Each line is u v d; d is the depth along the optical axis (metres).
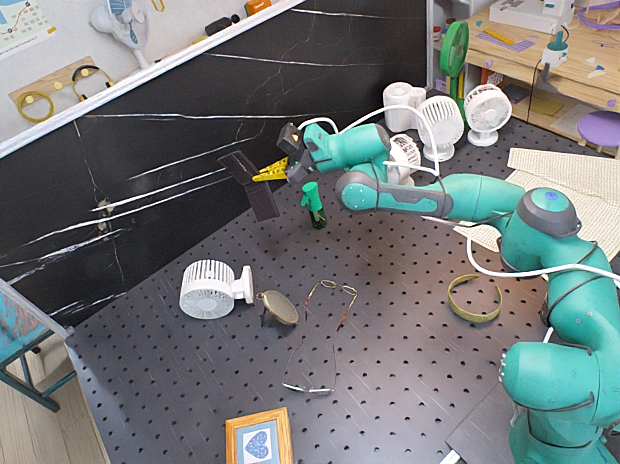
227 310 1.288
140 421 1.133
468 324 1.140
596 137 2.034
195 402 1.140
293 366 1.156
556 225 0.787
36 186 1.101
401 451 0.966
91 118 1.102
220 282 1.233
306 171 1.069
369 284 1.299
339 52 1.507
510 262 0.905
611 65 1.918
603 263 0.761
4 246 1.125
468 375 1.050
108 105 1.113
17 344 1.807
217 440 1.062
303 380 1.124
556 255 0.805
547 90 2.797
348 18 1.456
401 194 0.920
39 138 1.049
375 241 1.392
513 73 2.210
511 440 0.904
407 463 0.947
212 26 1.986
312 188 1.349
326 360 1.156
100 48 1.813
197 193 1.432
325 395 1.086
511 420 0.902
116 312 1.402
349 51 1.534
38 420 2.092
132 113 1.162
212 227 1.548
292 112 1.512
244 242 1.503
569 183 1.374
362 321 1.207
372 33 1.558
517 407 0.956
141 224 1.356
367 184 0.925
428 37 1.750
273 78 1.390
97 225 1.263
